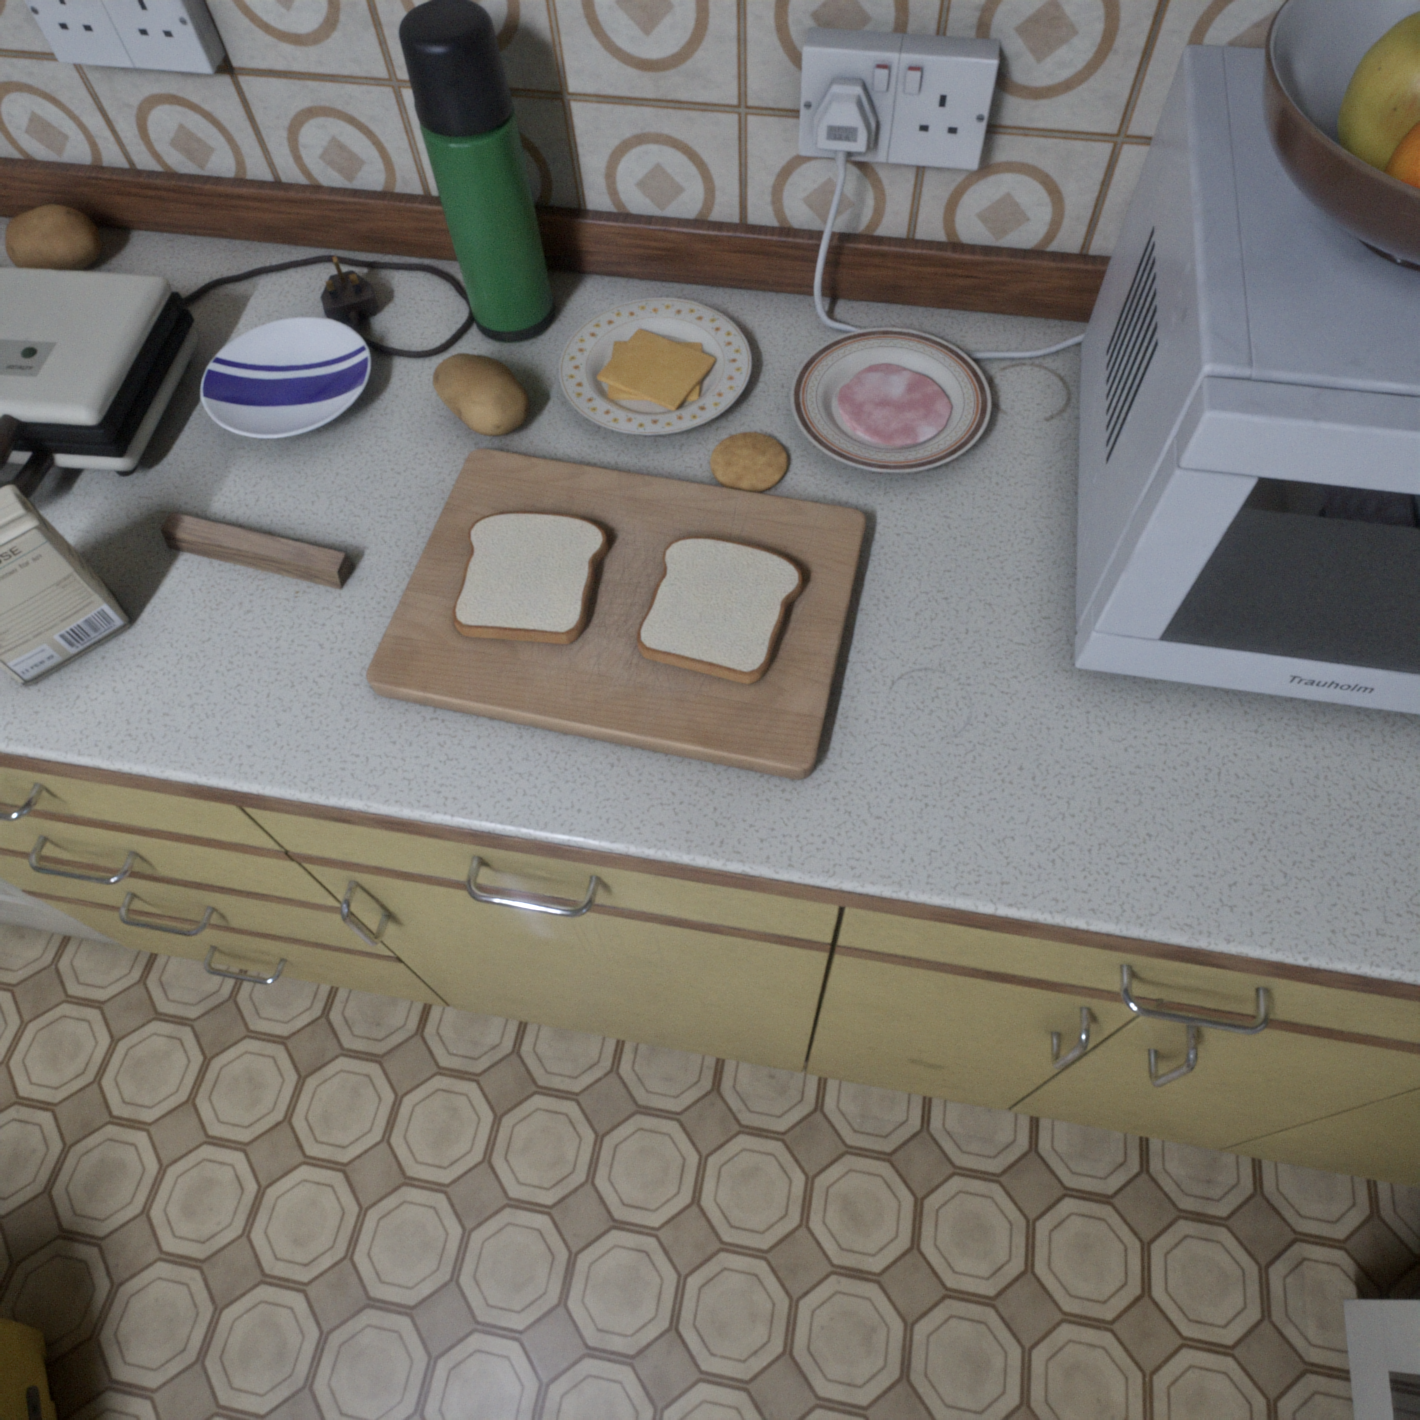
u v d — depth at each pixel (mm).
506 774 748
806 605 787
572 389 911
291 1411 1319
